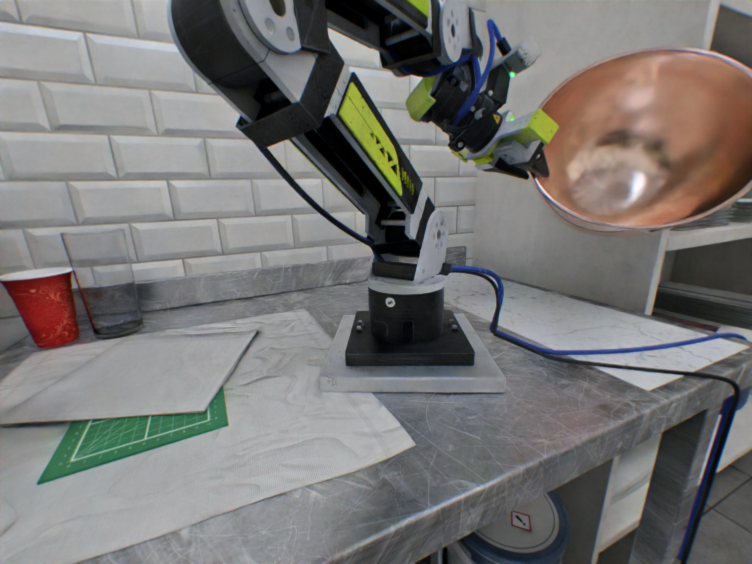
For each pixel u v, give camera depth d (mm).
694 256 1304
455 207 878
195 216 639
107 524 208
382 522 203
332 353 390
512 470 238
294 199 706
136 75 554
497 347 430
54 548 194
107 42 530
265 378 374
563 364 382
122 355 434
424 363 352
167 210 618
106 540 198
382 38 334
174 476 243
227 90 215
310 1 188
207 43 178
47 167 537
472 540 560
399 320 366
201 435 285
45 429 301
